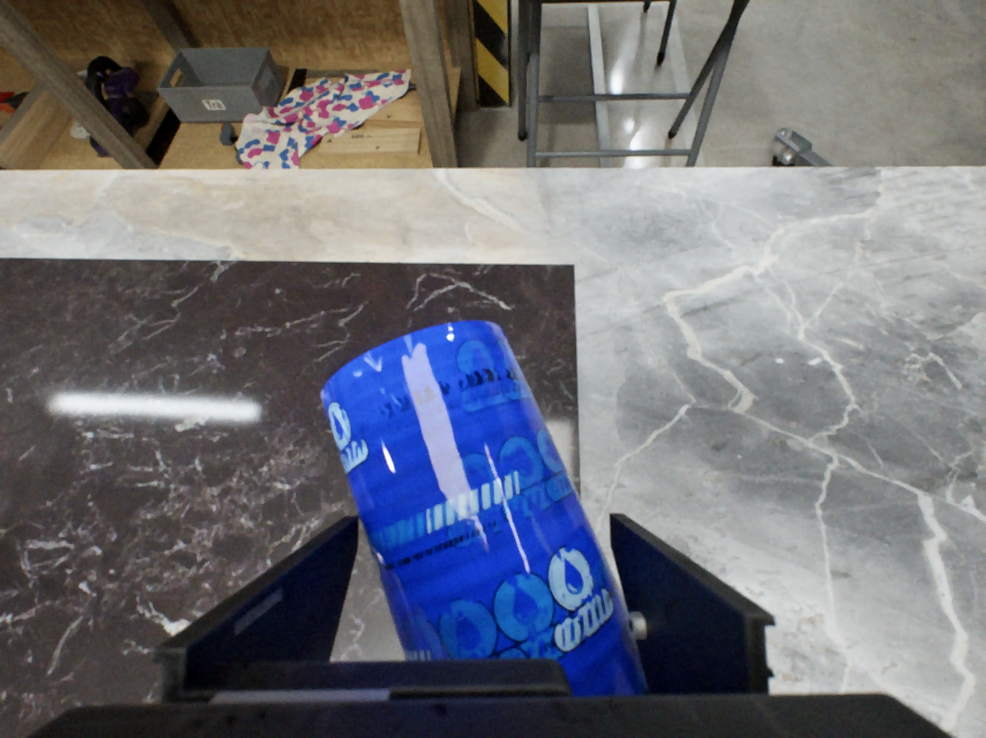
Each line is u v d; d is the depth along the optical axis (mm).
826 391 294
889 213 352
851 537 256
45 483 295
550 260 351
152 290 358
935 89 1515
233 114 1365
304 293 348
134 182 416
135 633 254
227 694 57
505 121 1570
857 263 334
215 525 277
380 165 1284
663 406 296
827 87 1550
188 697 57
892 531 257
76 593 265
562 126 1542
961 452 273
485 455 120
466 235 367
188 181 412
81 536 279
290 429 301
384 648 244
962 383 291
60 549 276
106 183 417
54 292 362
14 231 398
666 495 272
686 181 378
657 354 312
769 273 335
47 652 253
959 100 1487
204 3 1369
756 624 66
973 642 233
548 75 1663
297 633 92
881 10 1715
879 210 354
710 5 1791
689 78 1611
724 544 259
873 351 304
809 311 319
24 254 385
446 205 382
